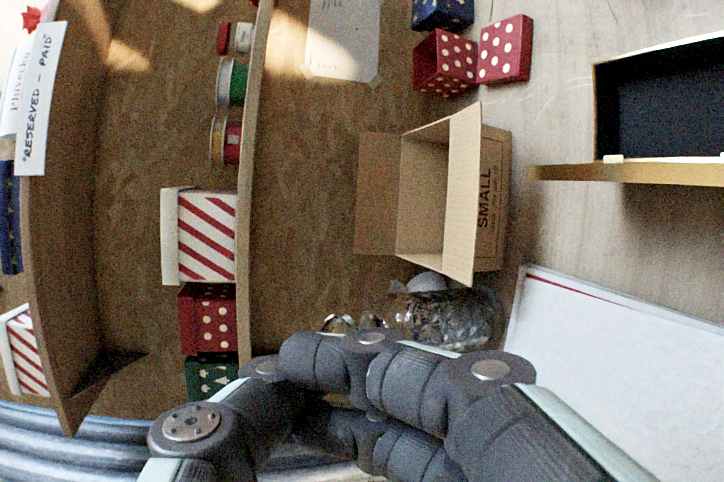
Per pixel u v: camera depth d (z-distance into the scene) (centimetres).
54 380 29.0
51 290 31.4
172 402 52.4
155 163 48.1
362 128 60.1
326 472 49.5
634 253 24.6
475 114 31.9
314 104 56.5
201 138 50.4
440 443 8.1
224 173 52.5
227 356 45.9
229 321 42.7
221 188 52.6
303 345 10.2
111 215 46.1
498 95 43.8
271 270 57.1
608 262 27.4
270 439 8.1
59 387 29.8
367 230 51.0
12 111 27.1
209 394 42.4
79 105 36.2
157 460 5.4
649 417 19.1
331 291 61.5
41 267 29.3
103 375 39.6
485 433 5.1
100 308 46.5
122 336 48.3
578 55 29.8
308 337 10.5
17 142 25.0
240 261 38.9
